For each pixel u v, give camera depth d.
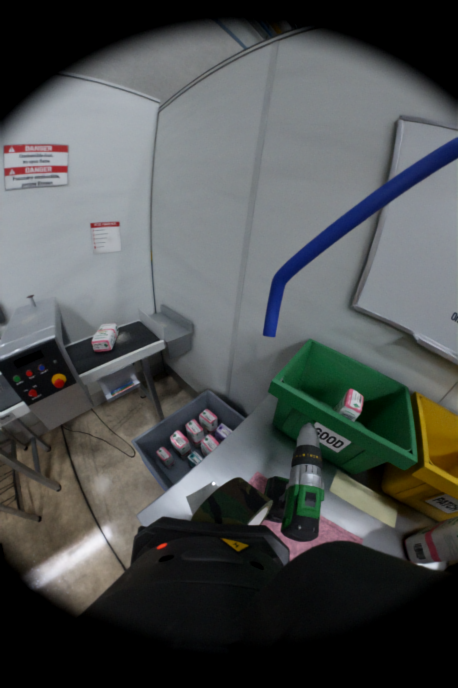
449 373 0.352
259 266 0.689
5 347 0.345
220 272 0.837
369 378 0.506
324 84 0.227
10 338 0.386
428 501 0.232
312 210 0.475
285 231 0.564
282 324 0.722
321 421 0.363
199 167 0.659
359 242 0.429
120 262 1.062
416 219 0.290
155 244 1.140
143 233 1.089
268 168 0.491
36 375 0.426
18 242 0.496
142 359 0.949
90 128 0.448
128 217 0.946
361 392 0.534
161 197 0.916
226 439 0.483
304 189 0.458
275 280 0.063
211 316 1.003
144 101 0.521
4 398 0.430
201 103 0.472
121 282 1.136
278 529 0.281
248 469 0.412
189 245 0.910
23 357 0.372
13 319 0.487
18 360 0.358
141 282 1.268
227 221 0.697
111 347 0.866
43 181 0.446
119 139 0.601
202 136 0.567
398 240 0.345
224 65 0.307
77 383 0.591
